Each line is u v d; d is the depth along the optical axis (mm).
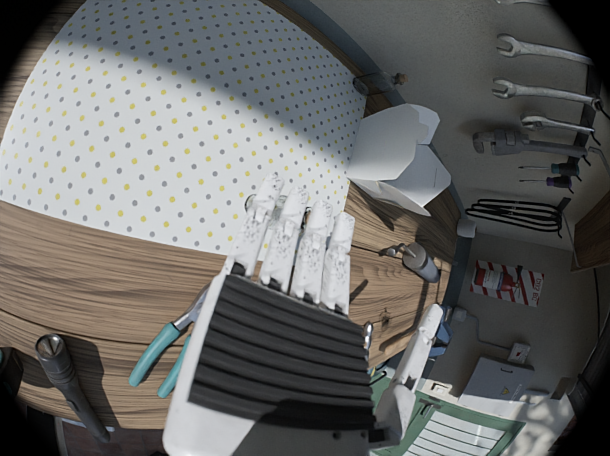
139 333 186
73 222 132
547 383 632
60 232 123
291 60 257
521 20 87
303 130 291
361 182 343
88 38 86
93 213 147
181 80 178
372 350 544
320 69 292
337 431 64
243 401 57
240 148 239
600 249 229
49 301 112
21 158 75
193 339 74
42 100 76
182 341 221
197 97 194
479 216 830
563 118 184
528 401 699
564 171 271
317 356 85
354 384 83
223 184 233
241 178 246
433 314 155
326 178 332
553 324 792
